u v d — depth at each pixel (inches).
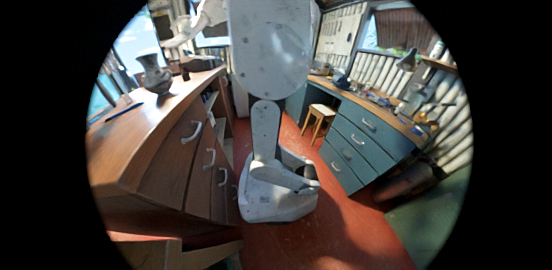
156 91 10.08
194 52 43.09
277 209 21.65
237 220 24.99
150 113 7.07
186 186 9.89
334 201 36.65
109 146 3.70
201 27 9.45
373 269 18.62
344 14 34.65
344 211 33.65
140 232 10.08
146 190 4.67
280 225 30.14
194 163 12.31
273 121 11.67
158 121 6.11
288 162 26.81
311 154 54.35
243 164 46.70
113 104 8.41
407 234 20.26
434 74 16.12
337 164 39.56
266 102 9.99
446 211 11.74
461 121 12.34
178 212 7.66
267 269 20.69
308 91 51.68
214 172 18.92
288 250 24.76
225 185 24.05
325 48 54.08
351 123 30.36
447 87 13.94
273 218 22.46
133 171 3.54
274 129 12.51
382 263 19.29
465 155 11.97
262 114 10.96
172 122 7.72
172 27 8.33
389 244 23.11
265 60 6.31
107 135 4.39
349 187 34.55
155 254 3.59
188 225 11.79
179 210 7.29
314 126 64.35
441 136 17.82
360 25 31.15
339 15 37.13
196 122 13.22
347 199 37.13
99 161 2.81
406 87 24.90
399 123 17.01
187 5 26.13
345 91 29.49
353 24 32.87
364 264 20.20
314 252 24.30
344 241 26.11
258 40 5.35
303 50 5.86
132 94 13.80
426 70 17.54
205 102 26.91
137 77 16.77
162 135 6.32
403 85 25.82
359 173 29.96
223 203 19.20
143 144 4.48
